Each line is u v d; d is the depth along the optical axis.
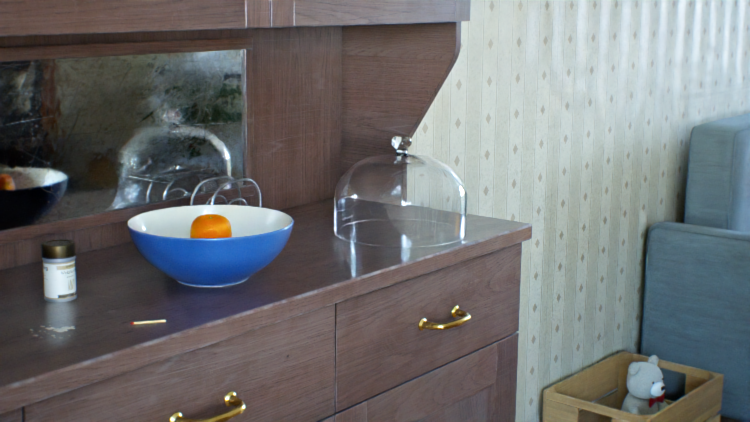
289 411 1.584
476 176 2.710
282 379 1.563
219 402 1.469
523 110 2.845
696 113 3.741
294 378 1.583
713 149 3.370
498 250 1.982
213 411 1.462
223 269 1.537
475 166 2.700
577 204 3.147
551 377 3.159
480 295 1.954
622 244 3.416
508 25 2.735
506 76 2.759
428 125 2.522
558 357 3.177
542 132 2.936
